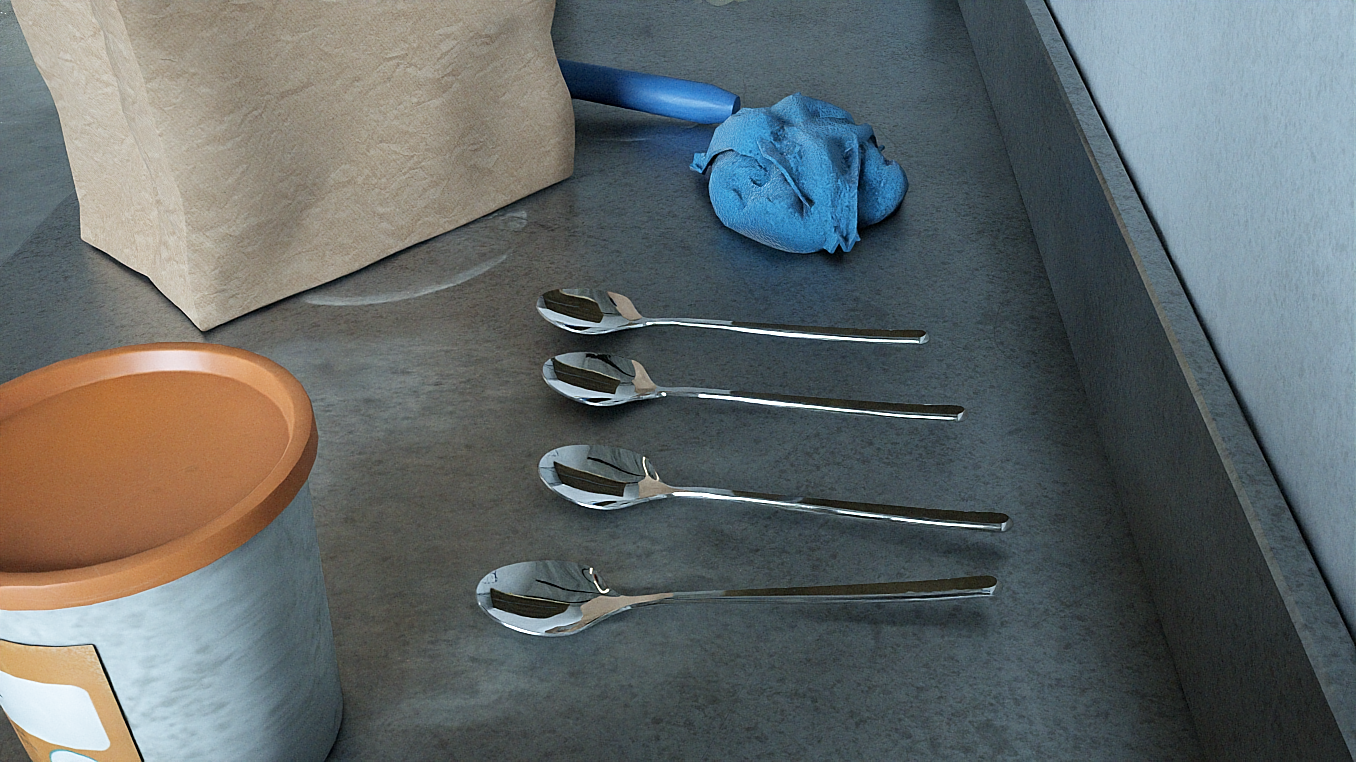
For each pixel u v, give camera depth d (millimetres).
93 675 411
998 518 571
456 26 773
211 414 462
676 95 933
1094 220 641
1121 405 592
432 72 775
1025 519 589
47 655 406
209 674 428
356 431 663
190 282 725
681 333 724
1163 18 591
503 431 658
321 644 475
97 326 756
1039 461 622
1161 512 531
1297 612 396
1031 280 754
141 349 484
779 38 1077
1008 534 581
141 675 416
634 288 765
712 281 768
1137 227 590
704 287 763
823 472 622
